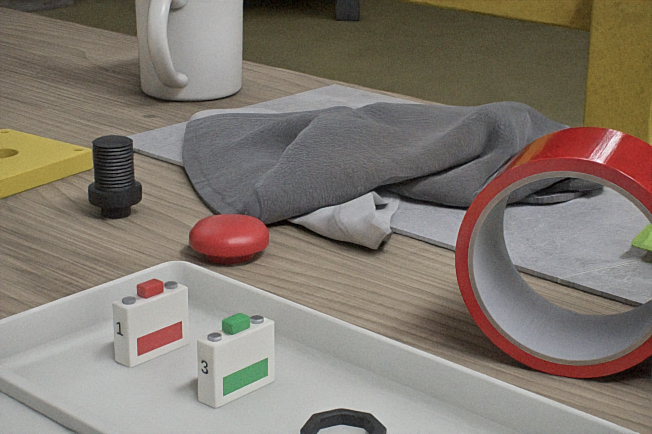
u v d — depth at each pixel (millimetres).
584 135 514
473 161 722
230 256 618
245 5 6250
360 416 464
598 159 485
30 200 716
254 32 5621
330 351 512
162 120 880
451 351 536
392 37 5544
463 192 693
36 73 1007
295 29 5693
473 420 467
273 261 631
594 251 640
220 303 553
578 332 536
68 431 461
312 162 683
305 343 521
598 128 524
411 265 628
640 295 587
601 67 962
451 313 573
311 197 671
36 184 737
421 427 466
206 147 777
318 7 6216
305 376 504
